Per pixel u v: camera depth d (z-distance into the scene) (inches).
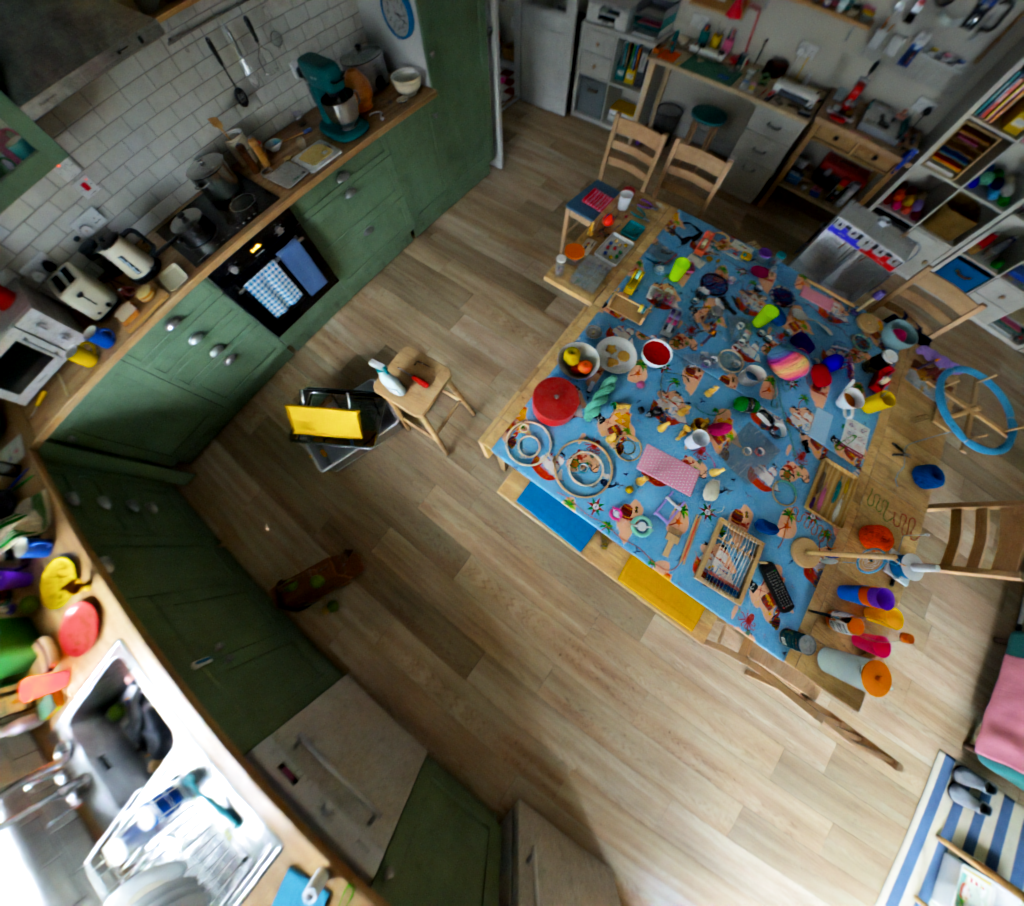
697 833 58.62
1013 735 53.22
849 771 60.92
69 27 32.53
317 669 61.57
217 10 50.73
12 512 43.52
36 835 28.18
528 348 93.51
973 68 66.01
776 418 55.12
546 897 42.52
